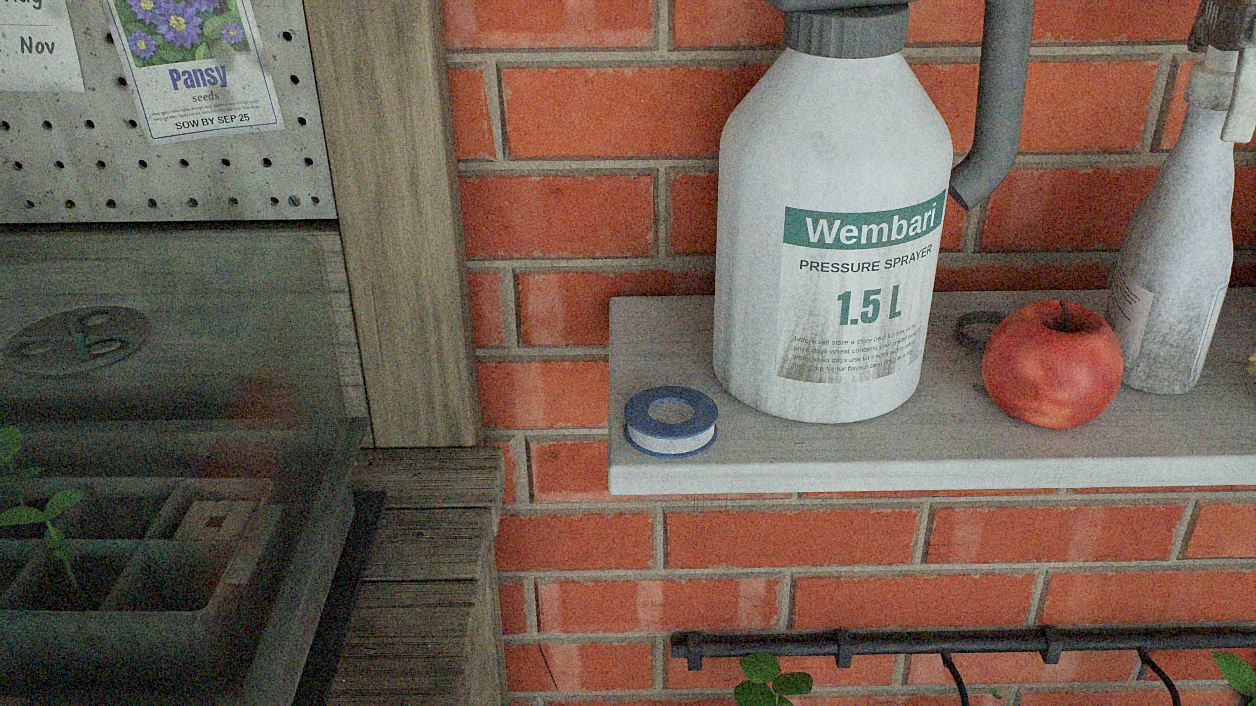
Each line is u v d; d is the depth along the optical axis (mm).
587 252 726
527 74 664
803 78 537
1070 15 651
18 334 482
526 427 798
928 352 671
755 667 774
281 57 618
